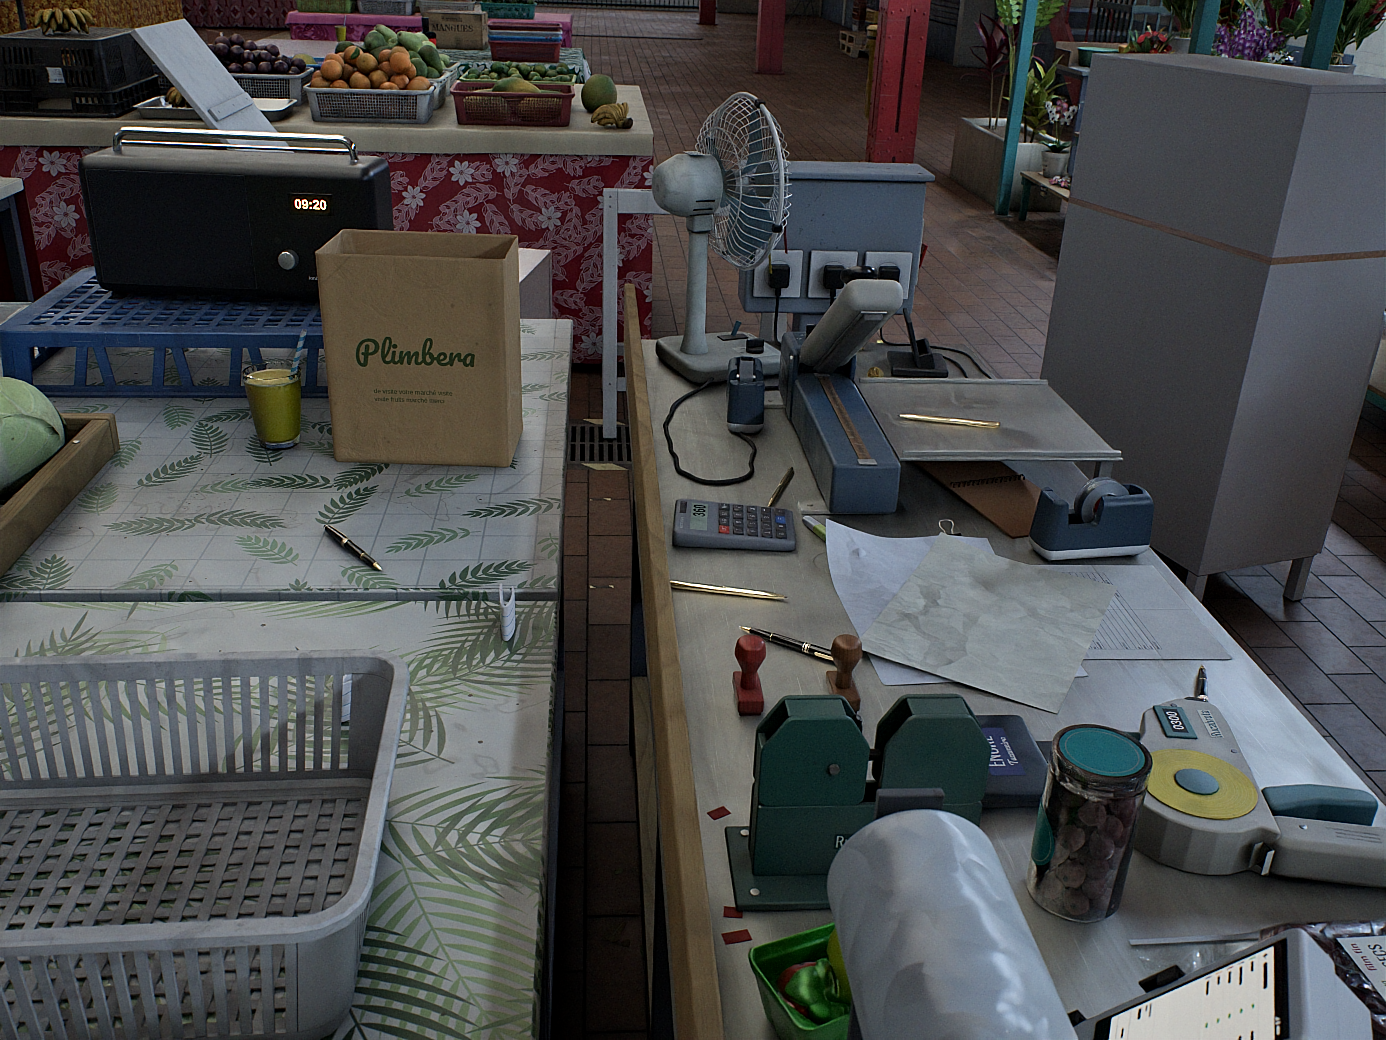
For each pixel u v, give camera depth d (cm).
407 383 156.8
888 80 897.4
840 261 220.9
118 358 196.0
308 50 768.2
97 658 95.4
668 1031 155.2
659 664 104.4
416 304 152.5
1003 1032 45.7
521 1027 79.1
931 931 50.6
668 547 146.7
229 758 98.8
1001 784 104.2
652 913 185.9
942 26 1824.6
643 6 2812.7
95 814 96.5
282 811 97.2
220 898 88.6
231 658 96.1
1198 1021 59.3
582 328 464.9
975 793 92.5
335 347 154.8
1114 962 88.8
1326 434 303.1
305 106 472.9
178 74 368.1
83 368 178.6
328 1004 76.2
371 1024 78.9
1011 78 819.8
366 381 156.7
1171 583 142.7
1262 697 121.4
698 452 174.1
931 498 162.4
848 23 2494.1
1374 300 290.4
